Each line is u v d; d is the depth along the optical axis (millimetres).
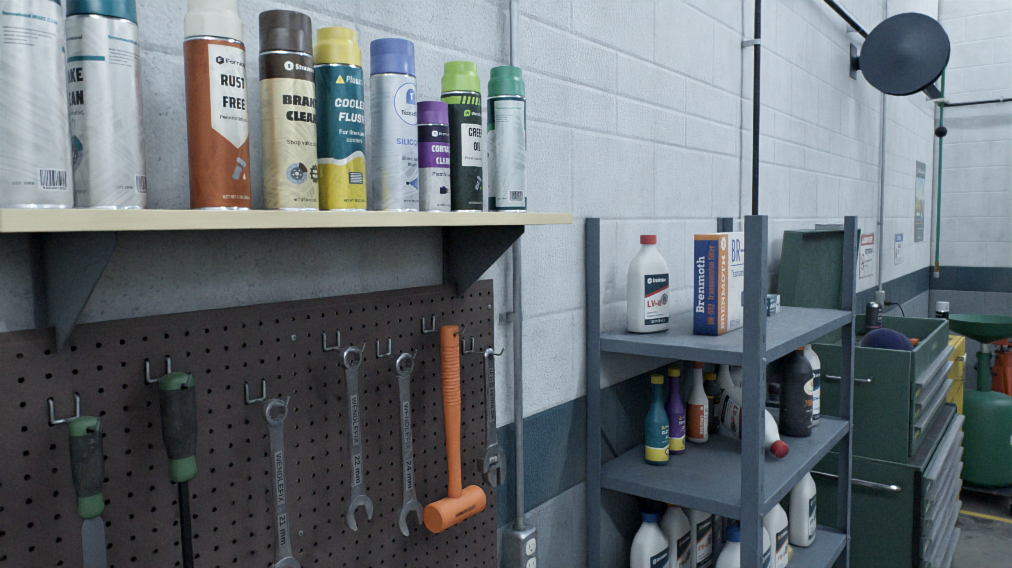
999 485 4520
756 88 2379
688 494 1545
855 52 3676
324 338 1037
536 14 1470
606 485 1665
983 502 4633
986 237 5883
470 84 1127
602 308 1728
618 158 1763
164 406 809
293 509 1010
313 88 882
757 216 1412
